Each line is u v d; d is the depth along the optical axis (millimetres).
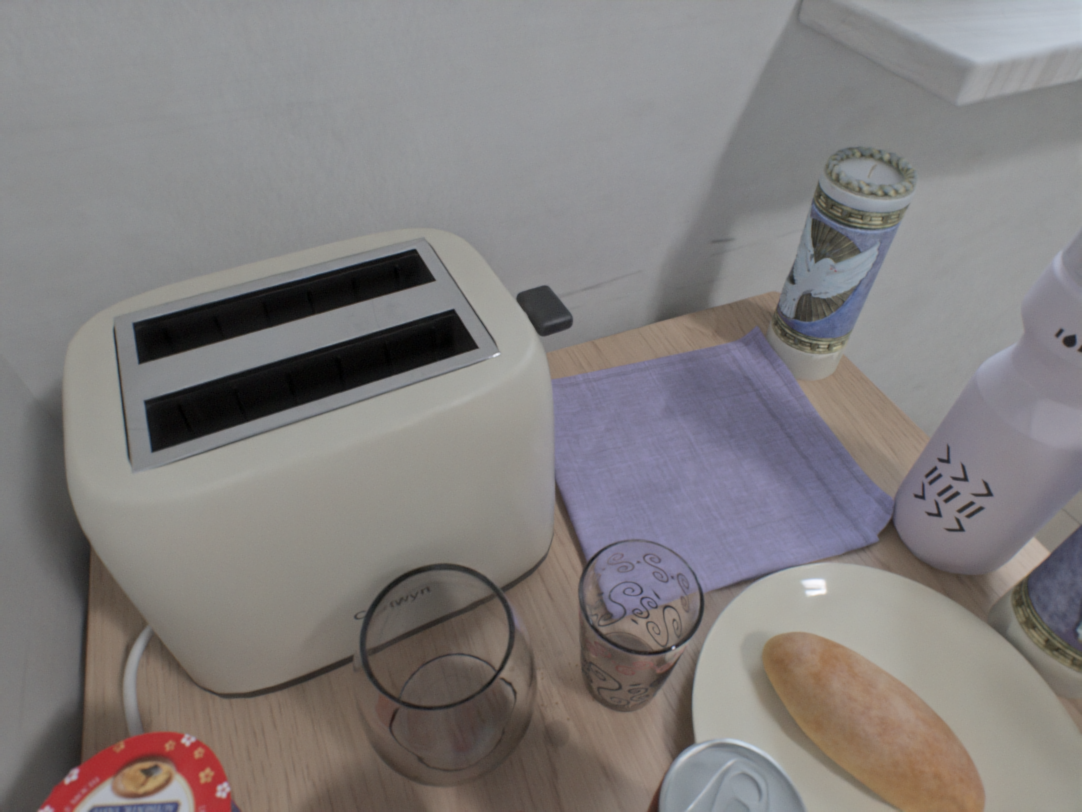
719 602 434
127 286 439
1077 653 372
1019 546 415
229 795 259
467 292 356
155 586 295
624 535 461
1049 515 391
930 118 624
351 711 384
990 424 370
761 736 373
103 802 257
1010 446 364
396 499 318
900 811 352
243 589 311
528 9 420
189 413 316
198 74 375
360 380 350
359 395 304
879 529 463
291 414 296
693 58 488
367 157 444
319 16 379
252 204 435
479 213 506
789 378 562
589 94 475
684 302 663
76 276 423
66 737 385
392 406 302
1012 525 395
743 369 572
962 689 392
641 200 557
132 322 335
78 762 390
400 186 467
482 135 465
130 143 385
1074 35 415
